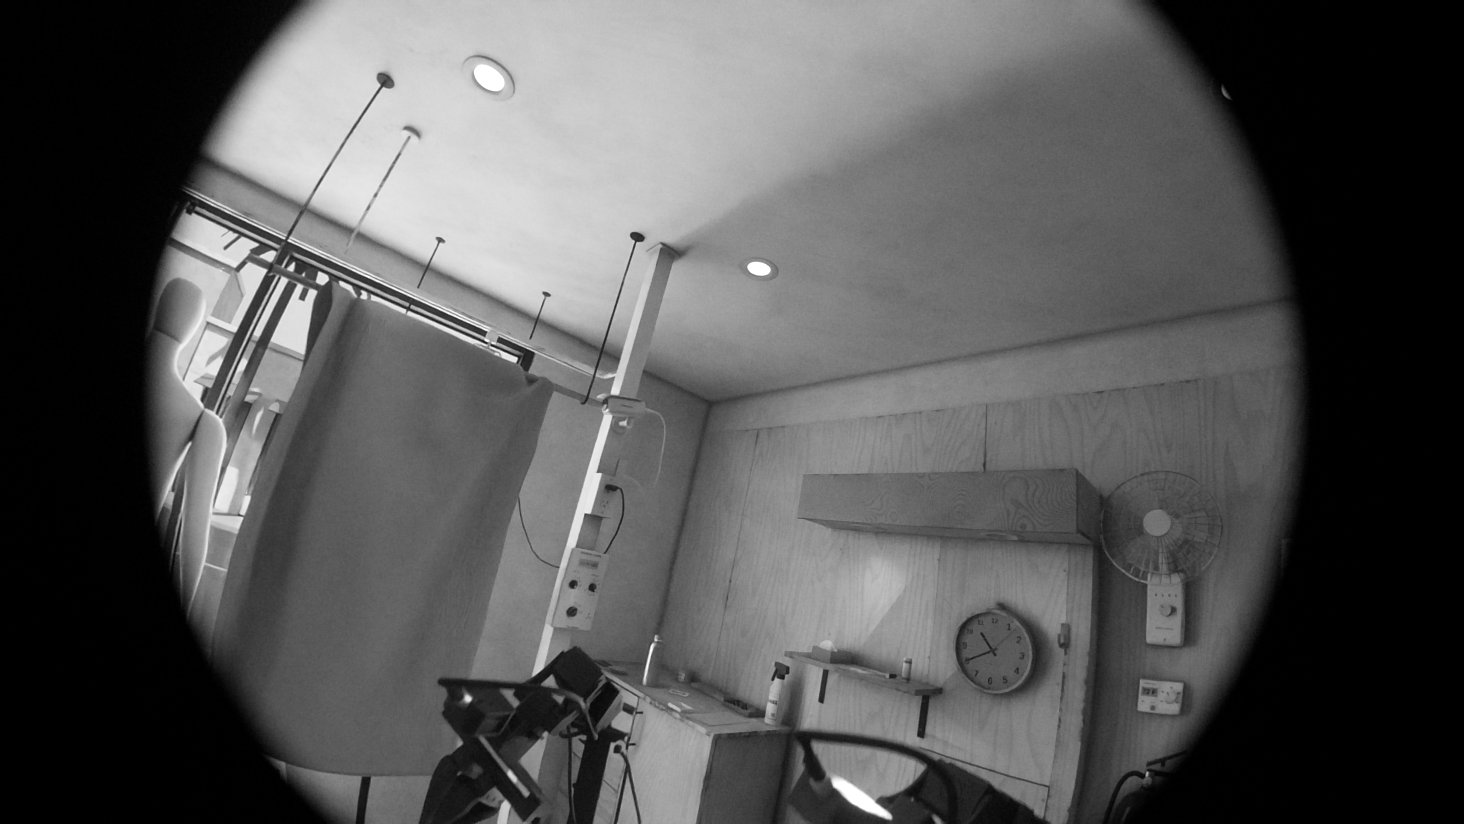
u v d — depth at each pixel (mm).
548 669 510
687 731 1786
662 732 1874
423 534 1141
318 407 1058
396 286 1330
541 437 2476
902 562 1788
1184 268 1261
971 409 1912
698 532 2833
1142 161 1003
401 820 1801
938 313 1768
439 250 2040
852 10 873
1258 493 1148
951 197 1258
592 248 1821
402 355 1172
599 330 2502
